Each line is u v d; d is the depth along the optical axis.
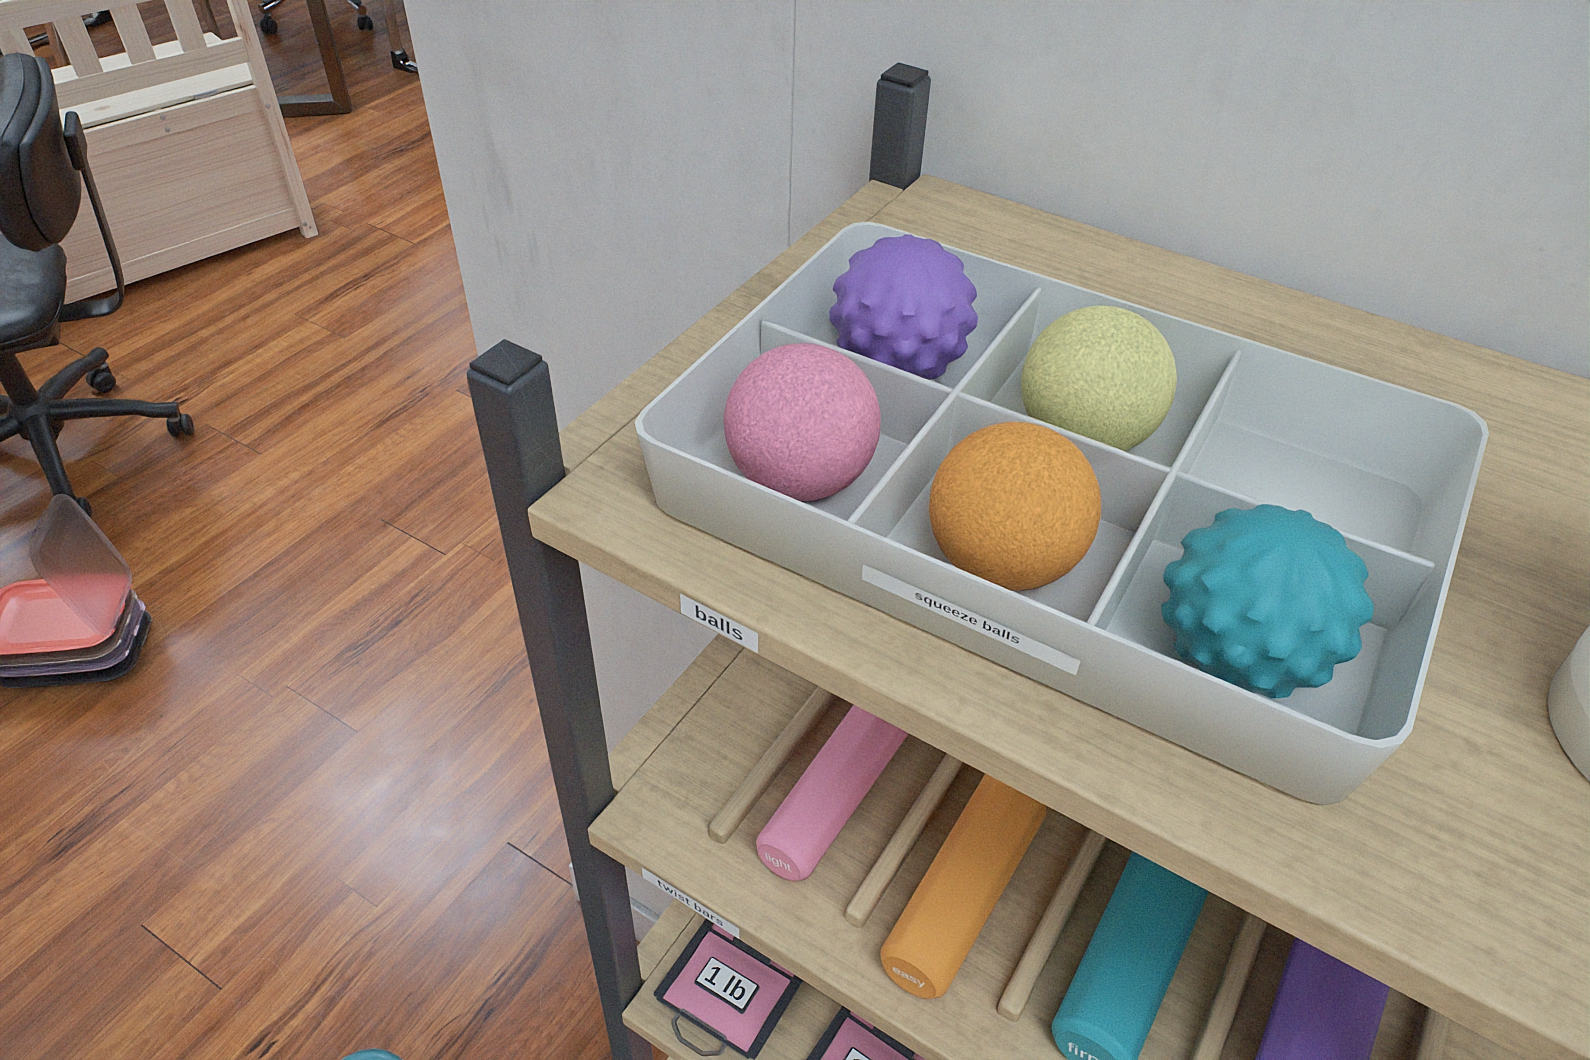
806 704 0.729
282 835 1.980
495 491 0.508
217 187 3.107
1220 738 0.398
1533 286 0.582
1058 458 0.425
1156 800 0.399
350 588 2.382
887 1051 0.836
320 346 2.966
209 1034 1.745
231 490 2.580
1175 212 0.659
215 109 2.996
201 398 2.805
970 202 0.690
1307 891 0.377
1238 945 0.624
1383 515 0.499
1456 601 0.469
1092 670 0.409
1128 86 0.631
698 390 0.502
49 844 1.960
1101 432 0.487
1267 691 0.400
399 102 3.956
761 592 0.463
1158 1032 0.603
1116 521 0.488
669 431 0.492
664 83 0.806
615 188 0.893
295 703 2.174
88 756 2.083
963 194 0.697
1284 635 0.385
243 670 2.226
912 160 0.696
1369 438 0.512
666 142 0.837
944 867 0.625
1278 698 0.427
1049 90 0.657
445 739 2.124
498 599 2.370
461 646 2.280
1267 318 0.610
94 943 1.841
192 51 2.879
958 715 0.423
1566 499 0.515
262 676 2.217
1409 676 0.394
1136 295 0.623
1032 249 0.654
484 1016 1.771
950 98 0.693
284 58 4.172
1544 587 0.476
